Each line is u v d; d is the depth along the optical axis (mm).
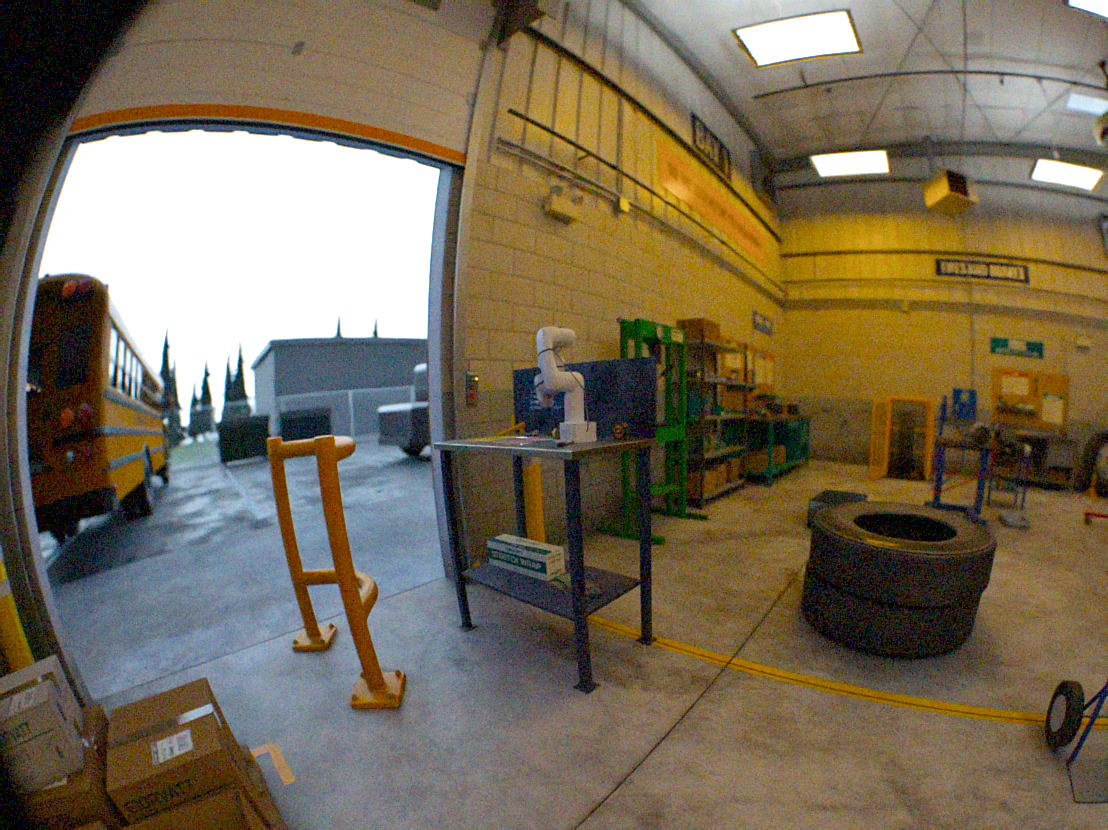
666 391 4114
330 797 913
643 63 3437
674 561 3151
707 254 5051
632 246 3822
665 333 3645
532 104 2465
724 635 2122
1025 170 4709
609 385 1969
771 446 5620
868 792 1064
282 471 1600
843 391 7762
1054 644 1609
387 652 1814
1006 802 849
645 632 2061
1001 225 5387
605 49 2916
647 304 4156
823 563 2021
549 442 1773
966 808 889
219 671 1315
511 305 2773
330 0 819
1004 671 1517
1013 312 5711
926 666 1685
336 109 1289
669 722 1493
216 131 869
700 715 1529
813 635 2072
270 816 657
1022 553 2920
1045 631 1748
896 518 2538
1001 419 6213
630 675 1796
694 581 2796
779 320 7910
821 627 2049
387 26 1237
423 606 2331
